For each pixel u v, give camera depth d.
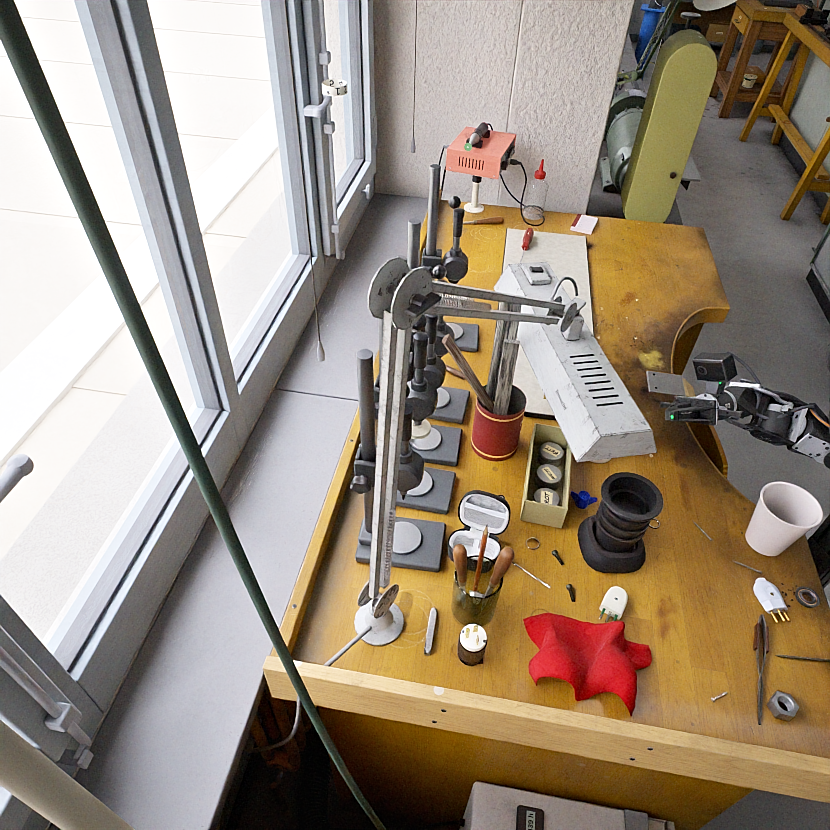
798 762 0.744
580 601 0.937
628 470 1.129
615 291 1.556
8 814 0.666
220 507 0.380
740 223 3.979
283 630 0.855
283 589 1.023
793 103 4.806
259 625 0.977
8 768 0.075
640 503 0.943
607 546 0.963
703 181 4.426
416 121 1.913
